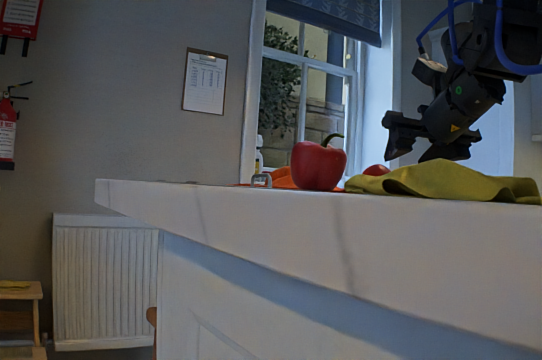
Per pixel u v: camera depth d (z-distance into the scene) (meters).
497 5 0.368
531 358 0.134
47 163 1.708
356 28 2.756
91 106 1.804
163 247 0.483
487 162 2.660
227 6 2.145
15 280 1.636
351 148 3.011
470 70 0.435
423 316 0.129
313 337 0.246
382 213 0.148
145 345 1.828
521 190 0.467
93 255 1.713
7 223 1.618
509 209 0.107
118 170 1.883
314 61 2.817
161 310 0.487
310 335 0.248
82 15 1.752
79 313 1.675
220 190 0.259
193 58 2.046
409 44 2.923
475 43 0.421
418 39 0.597
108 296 1.748
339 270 0.165
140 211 0.411
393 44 2.809
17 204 1.641
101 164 1.840
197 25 2.061
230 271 0.339
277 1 2.413
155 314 0.801
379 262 0.147
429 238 0.130
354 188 0.530
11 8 1.537
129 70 1.890
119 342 1.763
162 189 0.354
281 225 0.201
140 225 1.813
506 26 0.381
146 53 1.929
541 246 0.098
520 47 0.388
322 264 0.174
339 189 0.780
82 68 1.771
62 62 1.720
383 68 2.878
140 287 1.818
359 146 3.025
